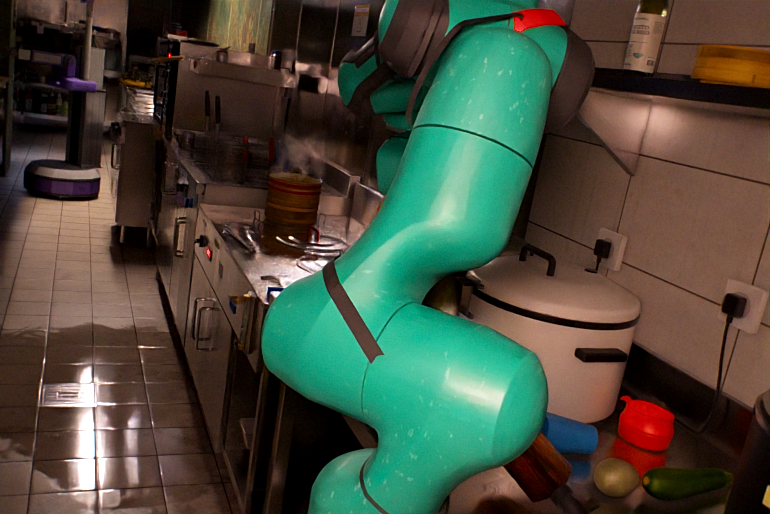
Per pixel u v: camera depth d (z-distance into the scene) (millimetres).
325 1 3984
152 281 4509
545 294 1337
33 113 9523
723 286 1463
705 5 1547
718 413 1419
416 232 585
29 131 9570
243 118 4474
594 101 1615
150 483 2466
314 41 4129
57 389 2997
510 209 604
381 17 709
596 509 1089
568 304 1318
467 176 583
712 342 1480
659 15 1464
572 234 1911
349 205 3333
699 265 1521
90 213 5897
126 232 5229
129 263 4786
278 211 2911
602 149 1822
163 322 3886
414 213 588
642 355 1613
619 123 1655
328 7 3929
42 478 2394
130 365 3317
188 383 3237
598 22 1865
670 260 1595
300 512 1941
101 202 6334
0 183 6401
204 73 3951
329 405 614
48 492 2328
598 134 1643
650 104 1672
